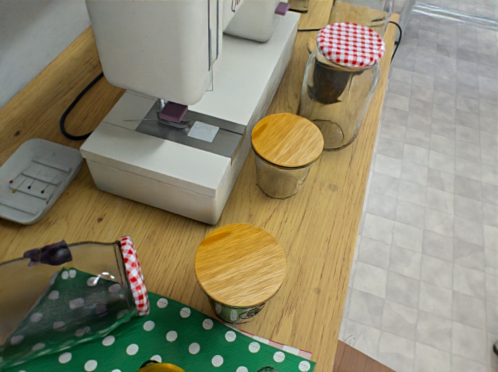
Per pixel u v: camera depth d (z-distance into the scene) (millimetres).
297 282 494
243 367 429
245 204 558
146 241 514
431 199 1538
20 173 561
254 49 632
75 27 778
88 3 369
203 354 434
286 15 698
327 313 473
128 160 482
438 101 1891
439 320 1254
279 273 398
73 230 517
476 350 1206
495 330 1246
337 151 630
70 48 741
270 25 616
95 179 530
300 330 459
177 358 431
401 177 1594
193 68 392
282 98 696
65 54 730
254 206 557
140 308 399
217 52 433
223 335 448
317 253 520
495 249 1423
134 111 532
